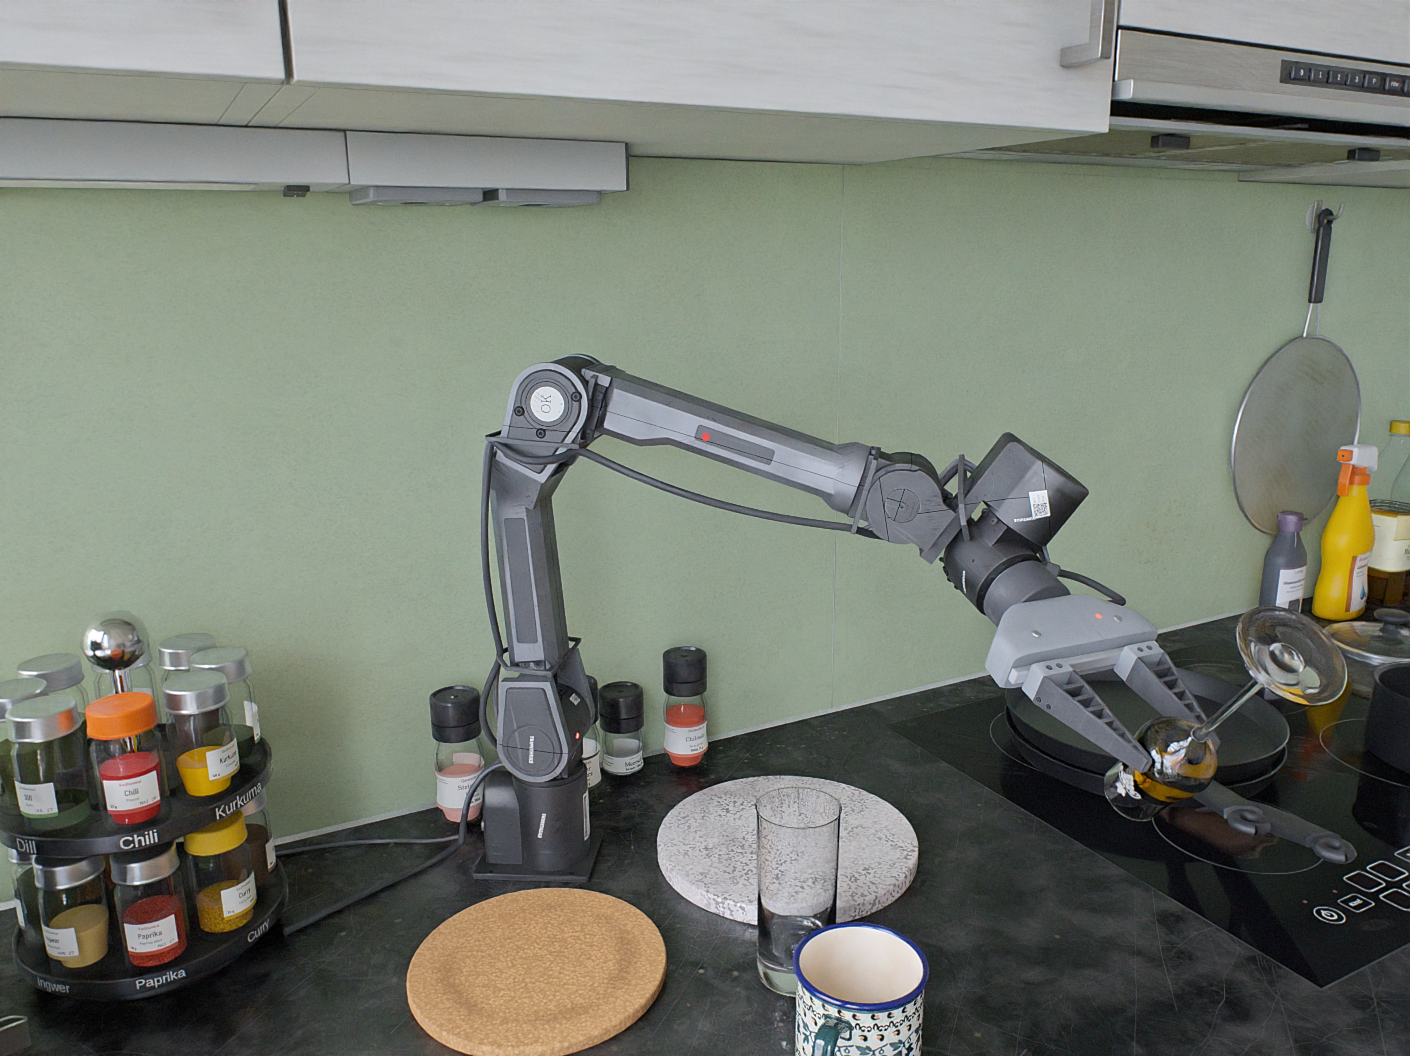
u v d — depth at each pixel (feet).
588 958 2.628
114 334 2.736
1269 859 3.091
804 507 3.863
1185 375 4.665
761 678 3.936
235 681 2.658
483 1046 2.338
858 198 3.693
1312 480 5.176
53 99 2.025
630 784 3.566
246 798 2.587
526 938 2.707
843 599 4.037
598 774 3.425
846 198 3.670
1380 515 5.203
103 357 2.736
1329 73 3.080
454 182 2.697
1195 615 5.054
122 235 2.698
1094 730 2.222
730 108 2.249
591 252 3.286
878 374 3.891
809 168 3.578
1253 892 2.932
